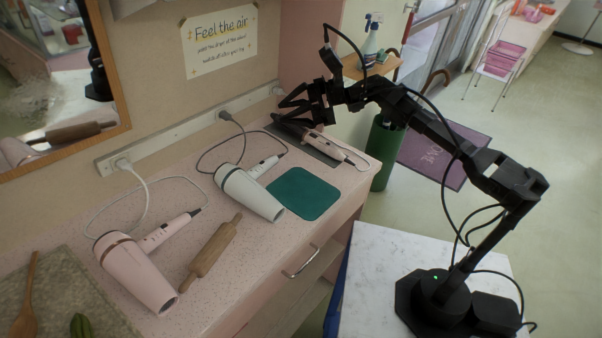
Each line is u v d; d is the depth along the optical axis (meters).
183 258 0.776
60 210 0.797
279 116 1.155
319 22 0.988
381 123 2.131
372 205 2.165
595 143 2.992
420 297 0.847
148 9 0.734
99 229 0.812
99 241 0.704
